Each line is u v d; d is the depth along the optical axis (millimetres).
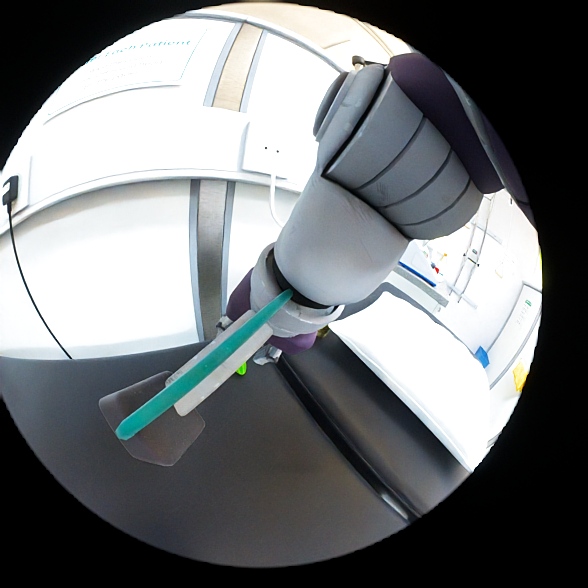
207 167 181
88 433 61
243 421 157
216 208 261
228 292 376
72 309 188
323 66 119
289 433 147
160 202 212
